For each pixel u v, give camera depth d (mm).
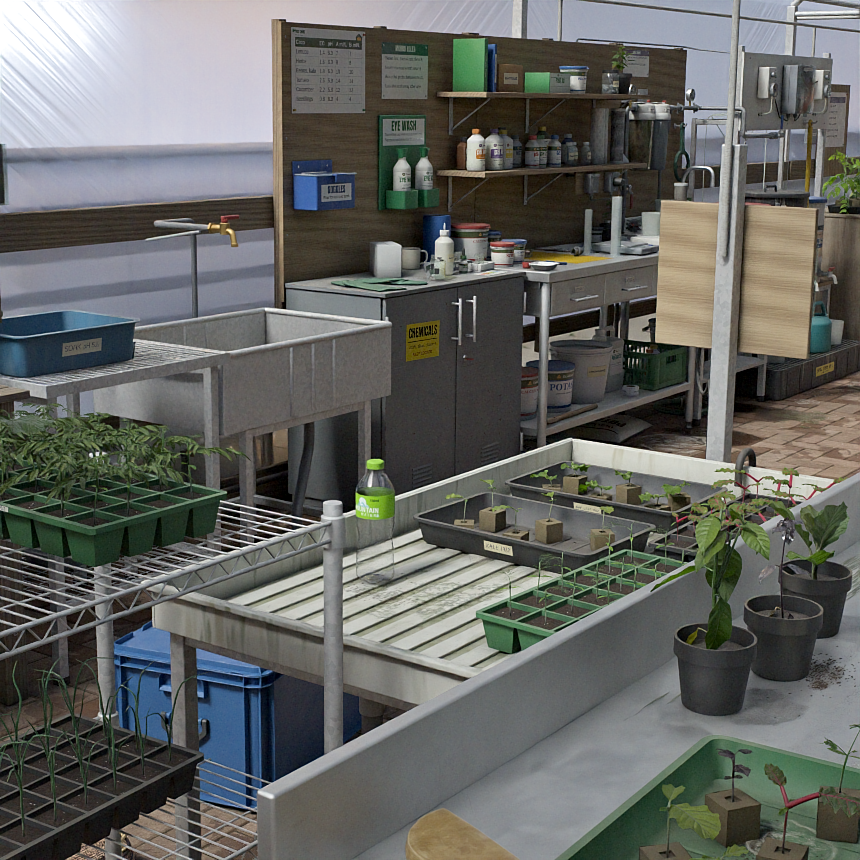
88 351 3975
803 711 1660
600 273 6171
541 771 1506
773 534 2022
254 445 5179
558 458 3259
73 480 1698
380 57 5718
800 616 1771
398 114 5855
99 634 2220
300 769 1274
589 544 2738
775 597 1800
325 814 1286
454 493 2948
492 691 1483
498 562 2633
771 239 3027
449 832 1318
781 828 1385
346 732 3623
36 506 1805
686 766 1428
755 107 7783
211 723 3249
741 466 3041
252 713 3204
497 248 5998
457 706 1435
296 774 1265
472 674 1957
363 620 2334
